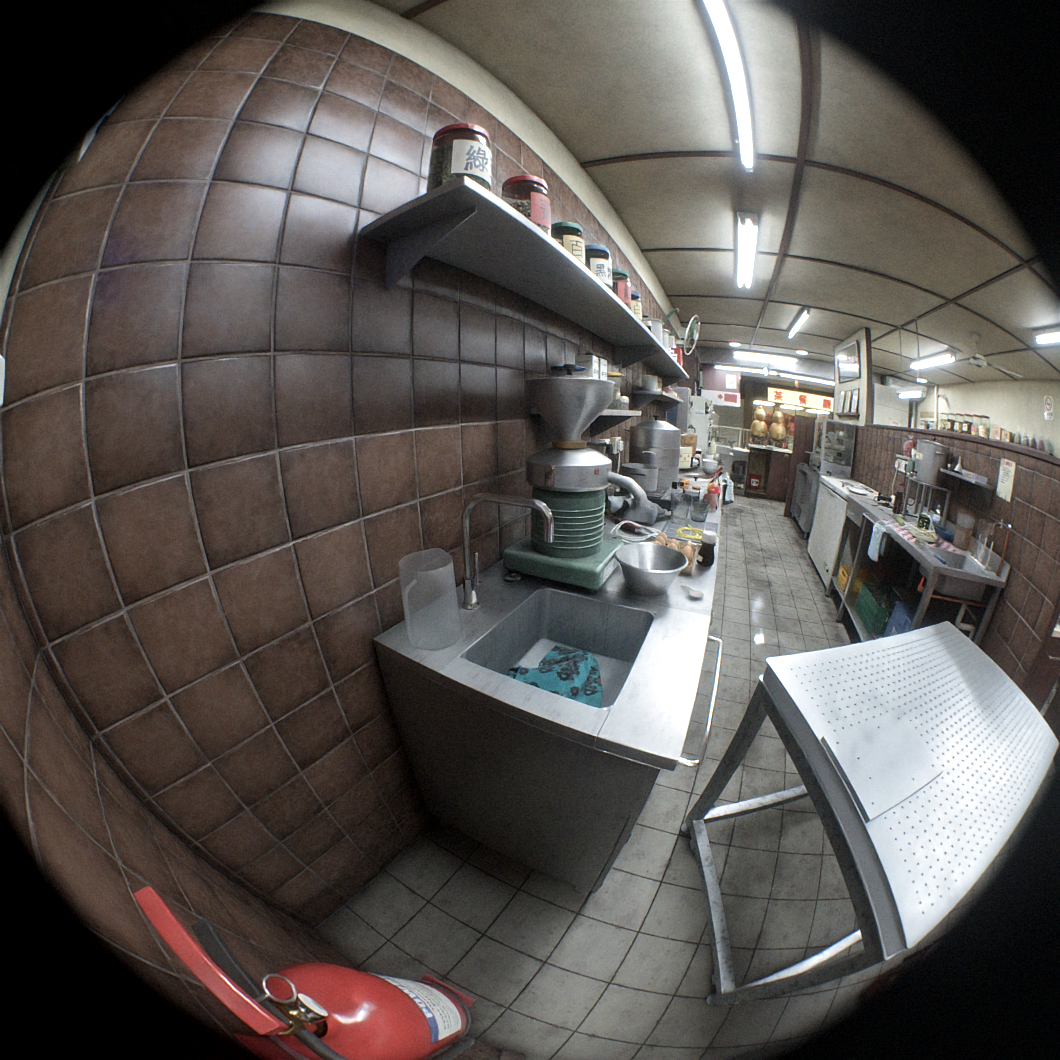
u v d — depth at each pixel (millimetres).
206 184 211
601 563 908
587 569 887
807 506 3496
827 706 498
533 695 576
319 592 598
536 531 971
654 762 445
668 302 3249
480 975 451
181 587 371
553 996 377
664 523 1457
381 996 94
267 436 467
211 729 400
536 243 603
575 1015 301
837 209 846
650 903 659
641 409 2480
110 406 235
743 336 4266
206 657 406
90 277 129
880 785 279
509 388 1019
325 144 333
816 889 482
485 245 608
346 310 529
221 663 430
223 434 402
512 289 914
